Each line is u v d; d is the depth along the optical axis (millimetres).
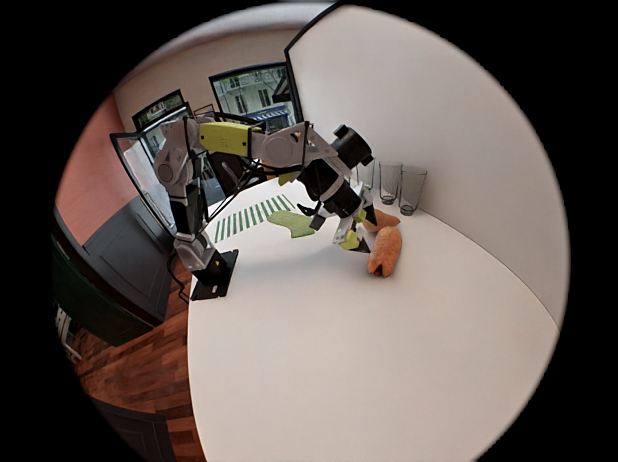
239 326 310
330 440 149
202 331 313
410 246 371
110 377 785
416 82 224
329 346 254
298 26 996
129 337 1118
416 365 197
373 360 222
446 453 79
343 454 130
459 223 357
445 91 182
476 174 247
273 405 197
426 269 314
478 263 284
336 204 246
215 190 4682
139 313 1081
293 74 592
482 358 159
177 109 1433
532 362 89
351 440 144
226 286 386
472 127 189
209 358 266
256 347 273
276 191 812
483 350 167
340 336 262
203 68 1157
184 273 1816
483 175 230
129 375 857
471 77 97
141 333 1176
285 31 1084
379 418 158
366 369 215
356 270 355
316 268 383
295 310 316
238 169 2605
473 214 303
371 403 177
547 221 106
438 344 207
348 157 201
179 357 1019
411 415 147
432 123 275
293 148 182
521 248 194
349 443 141
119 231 1047
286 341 274
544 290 135
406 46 148
